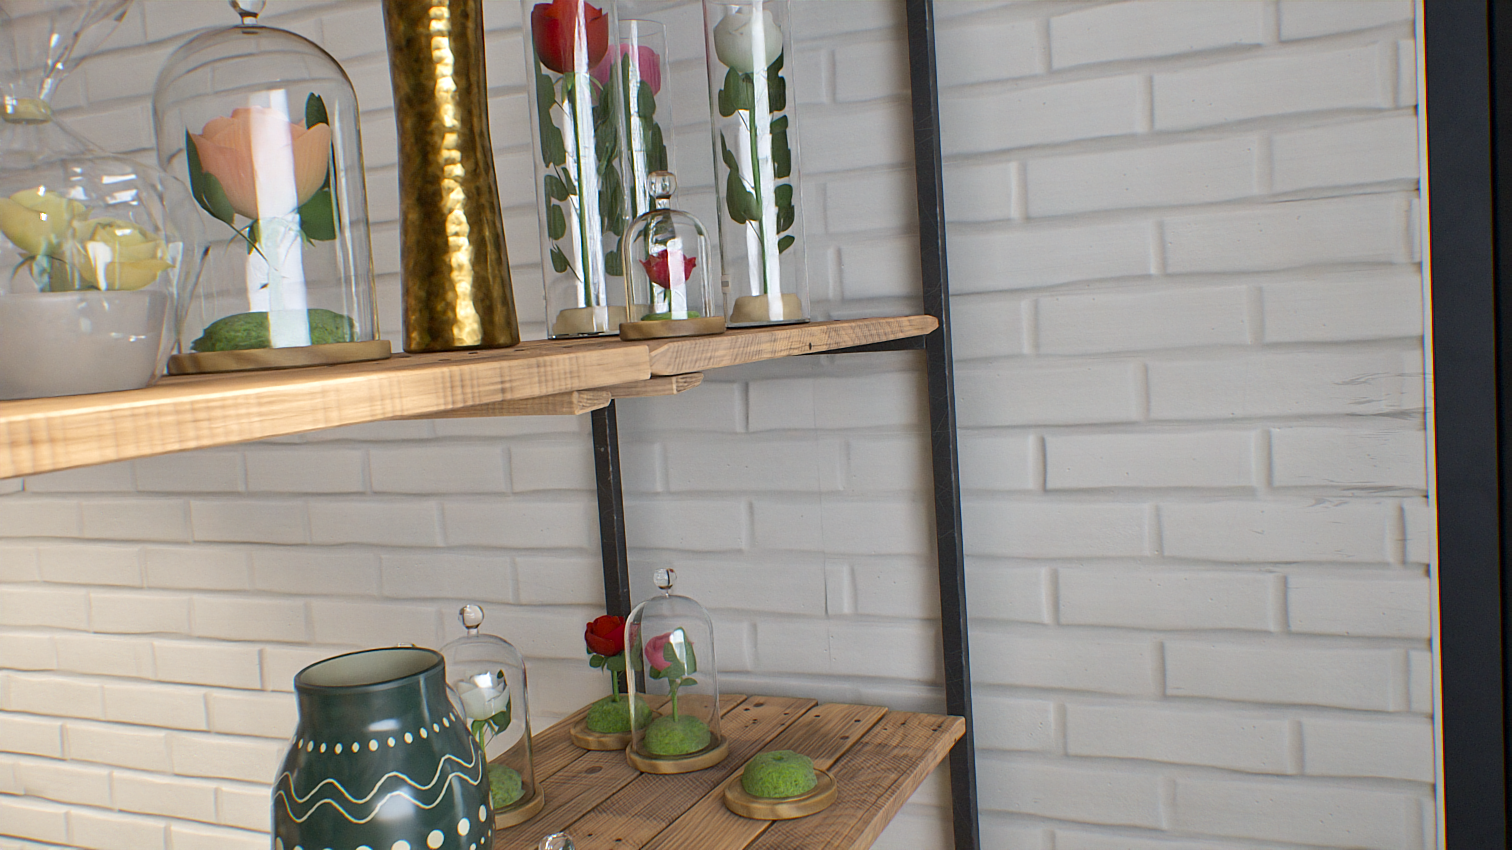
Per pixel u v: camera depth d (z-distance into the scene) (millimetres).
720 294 1320
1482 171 1032
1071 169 1163
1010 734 1240
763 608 1338
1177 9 1111
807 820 993
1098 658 1197
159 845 1755
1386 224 1062
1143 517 1168
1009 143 1183
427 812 755
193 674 1695
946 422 1197
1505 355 1042
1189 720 1168
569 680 1448
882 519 1273
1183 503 1153
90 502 1746
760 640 1343
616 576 1364
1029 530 1212
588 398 639
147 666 1732
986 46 1184
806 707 1275
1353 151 1066
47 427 368
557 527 1433
